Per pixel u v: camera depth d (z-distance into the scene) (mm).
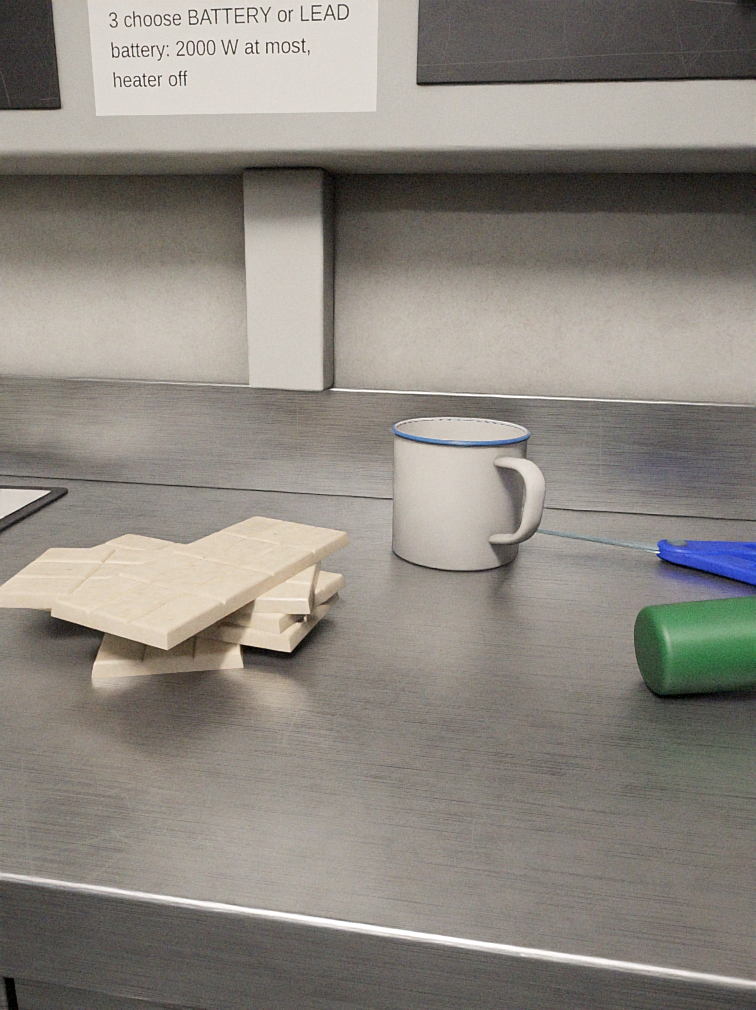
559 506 592
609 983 190
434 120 463
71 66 488
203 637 347
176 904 206
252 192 536
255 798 248
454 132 464
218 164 523
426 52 452
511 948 194
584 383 575
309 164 516
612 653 354
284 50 465
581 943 195
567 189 540
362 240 572
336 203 568
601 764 270
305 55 464
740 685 306
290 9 459
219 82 476
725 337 551
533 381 581
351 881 214
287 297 552
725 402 557
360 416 597
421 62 454
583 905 207
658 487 576
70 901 212
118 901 209
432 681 325
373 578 441
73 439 642
